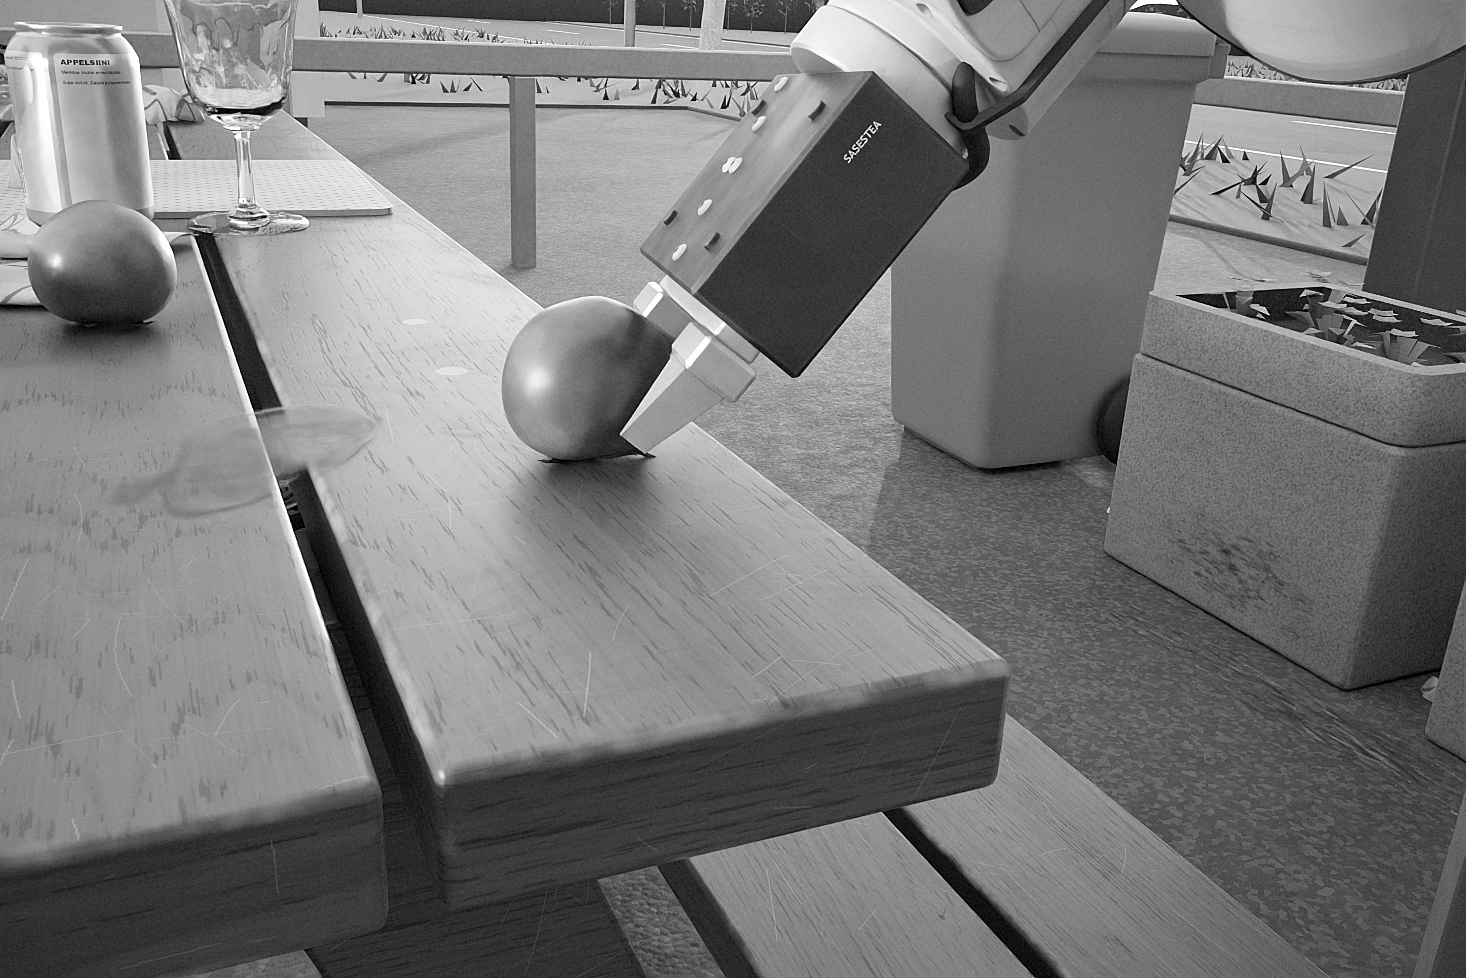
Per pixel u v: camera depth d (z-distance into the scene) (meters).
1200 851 1.438
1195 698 1.766
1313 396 1.790
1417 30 0.335
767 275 0.367
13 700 0.265
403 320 0.586
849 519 2.331
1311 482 1.808
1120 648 1.897
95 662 0.282
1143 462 2.113
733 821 0.281
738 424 2.831
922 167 0.368
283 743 0.255
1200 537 2.014
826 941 0.636
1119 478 2.170
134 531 0.349
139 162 0.729
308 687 0.276
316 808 0.239
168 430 0.429
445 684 0.280
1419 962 0.674
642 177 6.739
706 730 0.271
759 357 3.381
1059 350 2.528
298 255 0.716
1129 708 1.732
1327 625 1.808
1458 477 1.737
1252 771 1.598
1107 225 2.459
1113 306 2.542
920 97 0.383
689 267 0.382
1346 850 1.452
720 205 0.400
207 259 1.431
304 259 0.706
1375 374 1.695
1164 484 2.074
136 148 0.725
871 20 0.384
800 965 0.619
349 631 0.353
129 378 0.482
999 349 2.470
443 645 0.296
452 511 0.373
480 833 0.255
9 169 0.948
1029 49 0.376
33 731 0.255
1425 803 1.549
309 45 3.876
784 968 0.617
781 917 0.651
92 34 0.695
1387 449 1.692
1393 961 1.281
